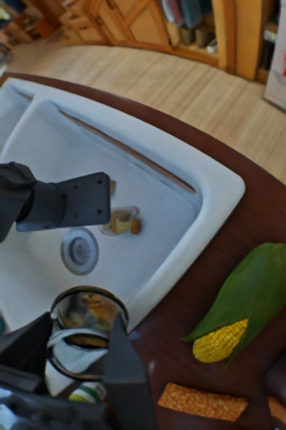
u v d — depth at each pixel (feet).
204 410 0.515
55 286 1.570
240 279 0.478
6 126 1.826
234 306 0.447
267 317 0.399
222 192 0.625
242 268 0.504
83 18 3.752
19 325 1.003
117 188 1.504
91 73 5.077
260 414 0.452
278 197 0.582
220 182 0.630
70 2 2.866
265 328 0.543
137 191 1.444
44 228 0.877
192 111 3.805
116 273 1.437
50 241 1.699
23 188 0.567
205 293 0.639
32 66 6.967
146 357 0.680
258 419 0.446
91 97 0.922
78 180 0.830
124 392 0.208
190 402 0.543
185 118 3.845
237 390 0.528
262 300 0.400
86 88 0.949
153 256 1.352
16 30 6.576
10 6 4.134
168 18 2.848
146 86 4.279
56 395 0.808
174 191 1.215
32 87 1.147
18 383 0.179
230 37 2.427
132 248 1.414
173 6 2.393
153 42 3.982
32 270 1.564
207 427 0.523
